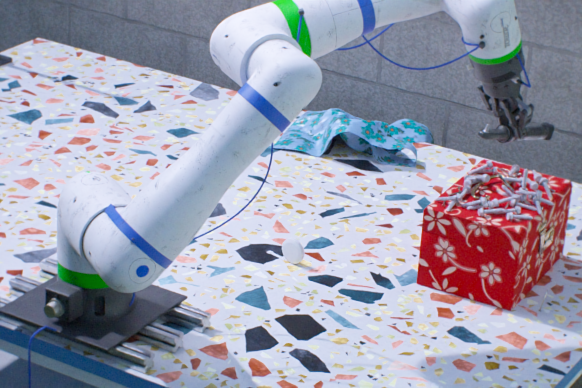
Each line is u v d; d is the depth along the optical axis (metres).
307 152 3.790
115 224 2.740
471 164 3.795
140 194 2.748
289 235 3.390
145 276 2.732
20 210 3.428
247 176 3.658
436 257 3.174
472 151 4.053
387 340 3.004
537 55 3.870
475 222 3.103
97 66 4.258
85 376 2.923
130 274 2.718
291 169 3.708
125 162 3.691
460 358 2.959
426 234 3.166
